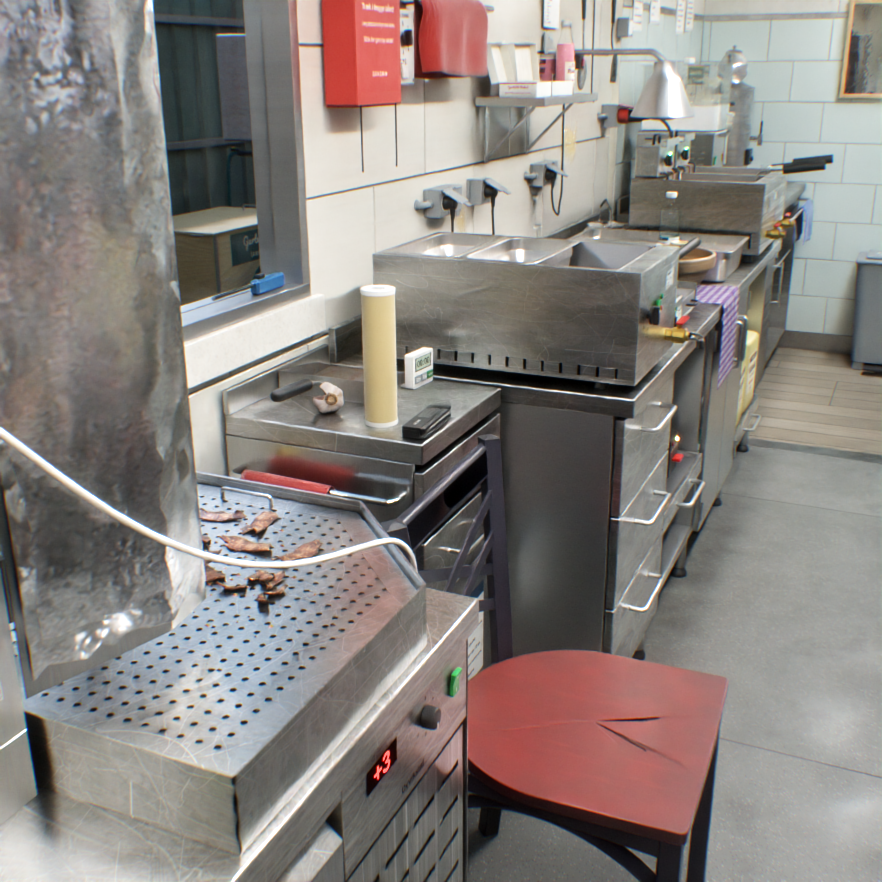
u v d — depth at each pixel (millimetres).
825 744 2388
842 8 5129
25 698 982
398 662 1122
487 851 2069
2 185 808
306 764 959
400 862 1226
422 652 1177
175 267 983
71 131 840
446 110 2702
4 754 903
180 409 1011
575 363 2086
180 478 1022
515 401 2140
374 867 1157
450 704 1298
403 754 1180
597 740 1661
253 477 1903
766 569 3221
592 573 2194
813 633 2856
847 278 5506
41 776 955
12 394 853
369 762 1098
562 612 2255
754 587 3110
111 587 966
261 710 962
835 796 2218
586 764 1604
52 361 872
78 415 901
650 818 1488
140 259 922
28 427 870
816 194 5441
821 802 2200
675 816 1491
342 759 1001
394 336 1848
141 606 998
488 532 1866
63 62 823
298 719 934
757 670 2683
